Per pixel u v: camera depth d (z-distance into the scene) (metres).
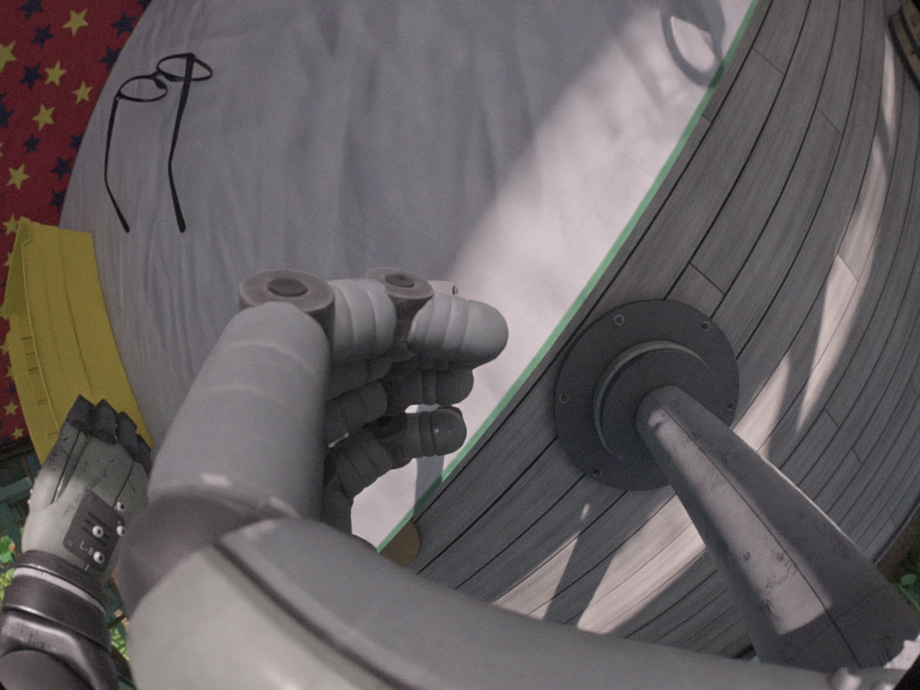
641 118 0.149
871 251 0.611
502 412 0.986
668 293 0.845
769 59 0.616
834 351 0.702
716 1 0.118
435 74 0.170
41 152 0.224
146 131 0.234
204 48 0.207
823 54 0.524
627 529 0.941
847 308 0.672
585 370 0.872
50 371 0.188
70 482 0.113
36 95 0.168
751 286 0.769
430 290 0.061
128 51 0.239
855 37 0.423
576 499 0.968
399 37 0.171
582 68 0.152
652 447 0.628
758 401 0.797
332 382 0.067
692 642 0.923
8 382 0.297
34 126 0.192
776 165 0.690
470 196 0.177
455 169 0.176
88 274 0.261
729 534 0.296
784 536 0.221
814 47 0.532
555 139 0.162
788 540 0.213
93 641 0.065
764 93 0.654
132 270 0.254
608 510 0.949
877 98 0.466
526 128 0.165
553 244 0.170
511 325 0.181
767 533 0.243
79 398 0.154
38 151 0.218
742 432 0.820
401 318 0.058
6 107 0.134
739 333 0.795
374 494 0.215
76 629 0.060
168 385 0.257
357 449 0.092
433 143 0.177
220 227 0.218
